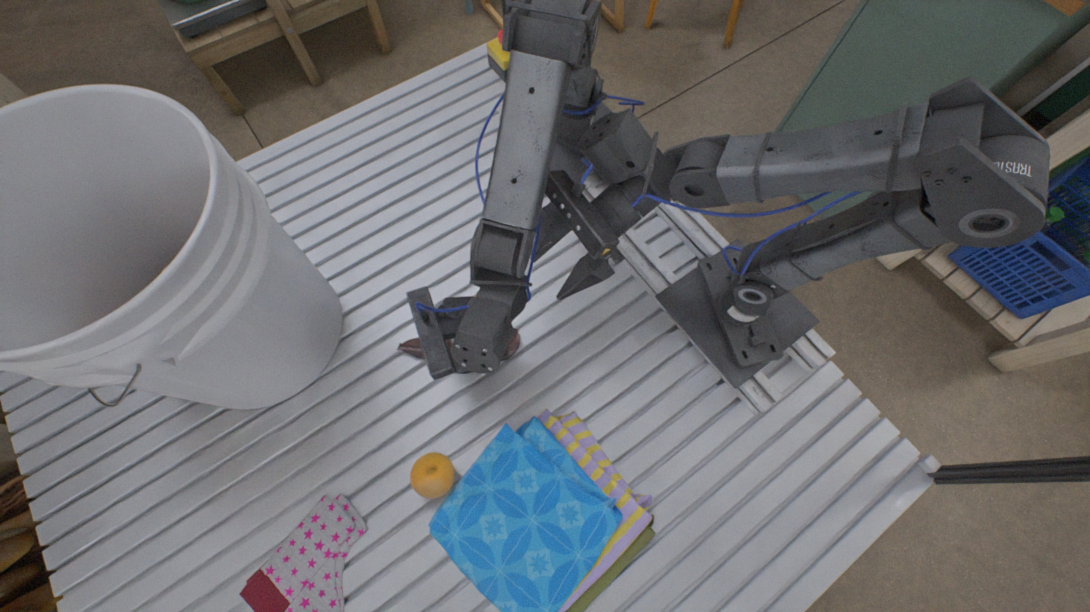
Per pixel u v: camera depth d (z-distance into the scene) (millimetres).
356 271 812
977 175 354
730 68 2176
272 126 2007
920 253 1649
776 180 455
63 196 550
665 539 658
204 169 588
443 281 809
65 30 2212
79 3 2284
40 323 531
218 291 462
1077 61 2225
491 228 516
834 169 416
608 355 760
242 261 491
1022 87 2155
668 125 2039
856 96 1500
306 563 633
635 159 529
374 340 765
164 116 504
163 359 453
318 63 2152
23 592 907
